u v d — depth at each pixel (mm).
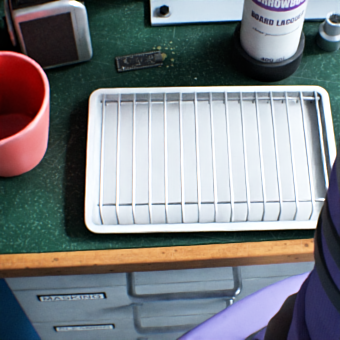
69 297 948
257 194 807
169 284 939
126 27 900
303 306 390
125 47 887
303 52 899
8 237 770
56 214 785
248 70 868
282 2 764
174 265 783
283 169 823
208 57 887
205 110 850
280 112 855
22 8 769
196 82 870
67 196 795
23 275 775
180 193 802
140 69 874
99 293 943
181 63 881
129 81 865
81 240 774
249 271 921
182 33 901
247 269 914
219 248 780
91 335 1109
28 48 817
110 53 881
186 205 796
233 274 883
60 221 782
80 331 1087
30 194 794
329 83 881
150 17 909
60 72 865
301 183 817
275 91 853
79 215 787
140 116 842
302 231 794
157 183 806
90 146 806
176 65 879
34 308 981
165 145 795
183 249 777
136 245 776
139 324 981
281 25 797
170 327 981
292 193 810
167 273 903
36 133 742
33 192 795
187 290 963
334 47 896
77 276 888
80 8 787
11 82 790
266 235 790
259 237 788
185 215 791
